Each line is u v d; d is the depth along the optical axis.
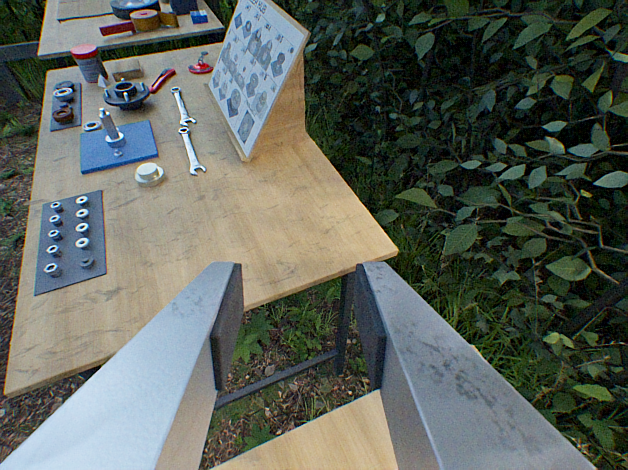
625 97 0.894
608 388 0.931
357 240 0.731
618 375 0.890
